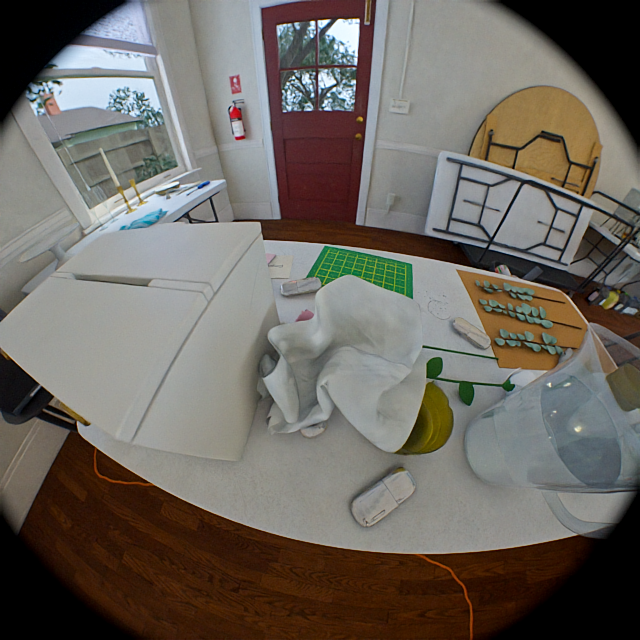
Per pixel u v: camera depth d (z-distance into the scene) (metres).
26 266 0.559
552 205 1.200
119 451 0.217
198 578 0.471
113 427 0.074
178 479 0.206
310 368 0.306
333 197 2.061
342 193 2.007
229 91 1.312
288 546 0.581
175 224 0.228
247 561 0.535
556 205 1.187
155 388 0.098
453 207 1.464
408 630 0.348
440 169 1.351
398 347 0.277
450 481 0.200
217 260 0.160
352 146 1.605
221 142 1.704
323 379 0.202
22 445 0.521
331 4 0.744
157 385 0.100
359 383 0.197
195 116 1.333
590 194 1.061
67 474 0.634
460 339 0.343
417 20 0.729
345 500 0.198
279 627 0.379
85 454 0.720
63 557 0.390
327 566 0.530
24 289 0.518
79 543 0.451
